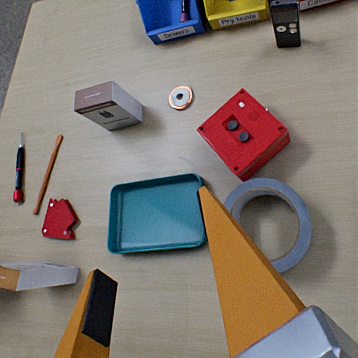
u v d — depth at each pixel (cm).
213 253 11.2
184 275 42.7
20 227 54.8
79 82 64.1
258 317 8.3
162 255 44.7
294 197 37.7
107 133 56.6
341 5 50.9
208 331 39.1
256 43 53.5
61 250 50.4
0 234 55.7
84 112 49.5
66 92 64.2
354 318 34.9
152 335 41.1
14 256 52.9
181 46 58.8
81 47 68.2
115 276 45.8
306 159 43.3
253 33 54.5
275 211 42.0
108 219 49.8
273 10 43.5
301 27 51.8
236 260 10.2
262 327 8.0
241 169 39.9
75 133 59.1
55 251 50.7
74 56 67.8
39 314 47.4
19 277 38.6
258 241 41.3
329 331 6.8
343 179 40.8
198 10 55.6
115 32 66.4
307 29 51.3
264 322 8.1
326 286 36.9
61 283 44.7
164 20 62.4
